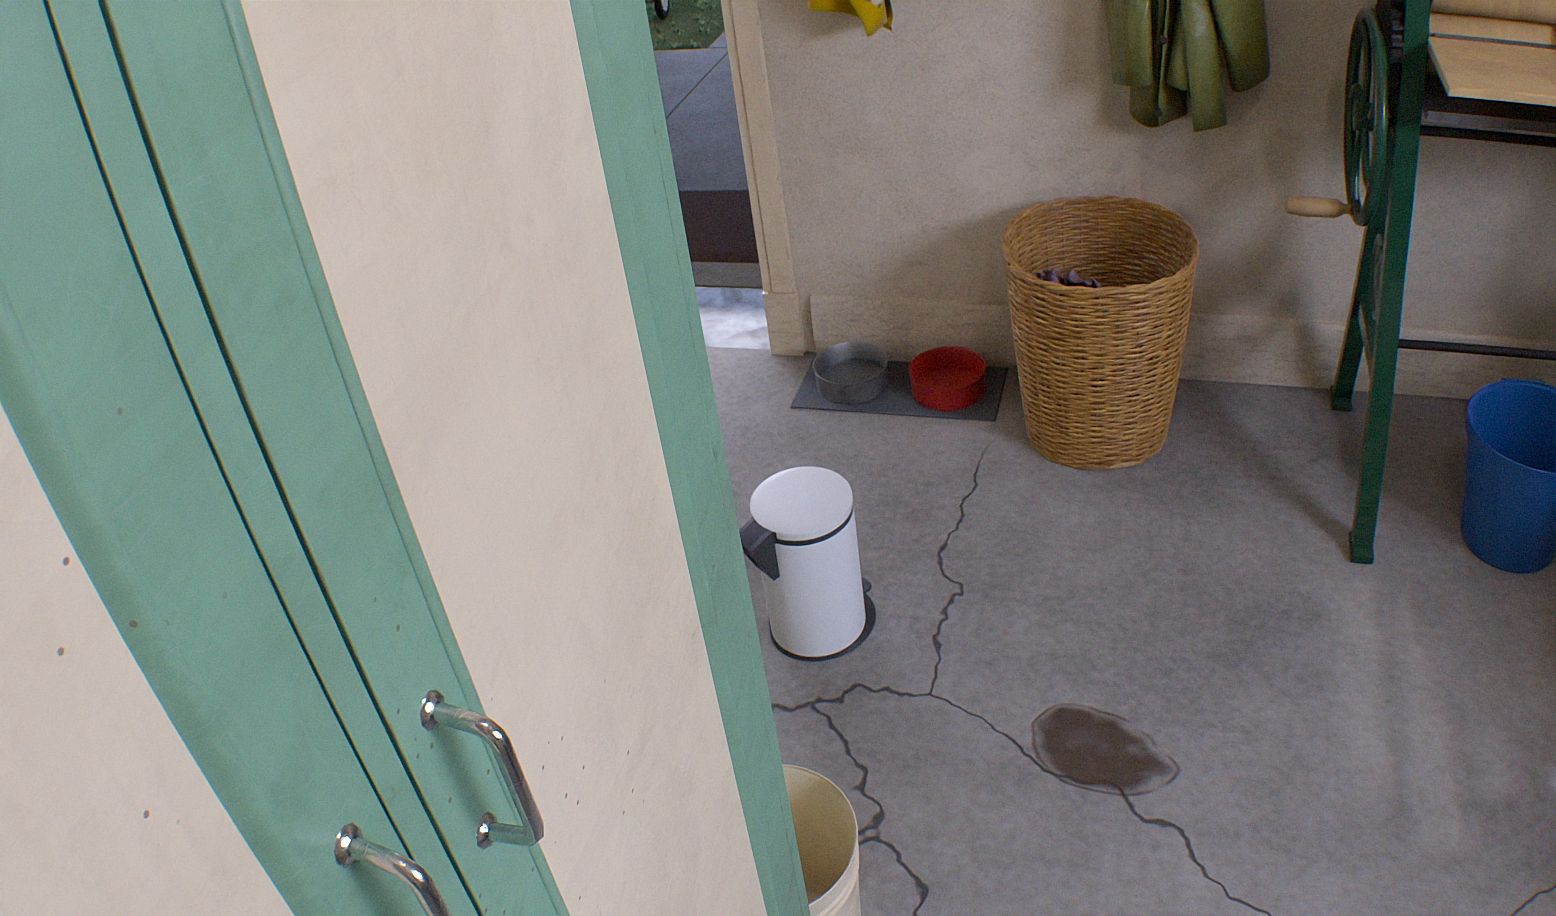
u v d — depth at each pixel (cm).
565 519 67.5
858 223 259.5
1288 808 163.5
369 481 49.1
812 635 199.8
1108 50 220.6
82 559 34.9
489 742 53.5
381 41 48.2
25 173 31.1
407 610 52.2
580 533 69.4
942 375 265.6
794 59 242.1
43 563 33.4
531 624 64.4
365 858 47.6
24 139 30.9
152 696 38.2
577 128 65.6
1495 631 181.8
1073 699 187.7
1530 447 198.8
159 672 38.0
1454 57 159.1
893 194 252.9
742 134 254.4
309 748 45.8
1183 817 166.0
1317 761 169.1
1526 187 205.6
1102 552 214.1
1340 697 178.0
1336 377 233.5
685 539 84.5
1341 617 191.5
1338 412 236.2
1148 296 206.9
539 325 63.3
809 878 163.2
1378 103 166.2
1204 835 162.8
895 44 233.7
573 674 69.5
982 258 255.0
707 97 434.3
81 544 34.7
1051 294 211.2
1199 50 200.0
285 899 45.0
